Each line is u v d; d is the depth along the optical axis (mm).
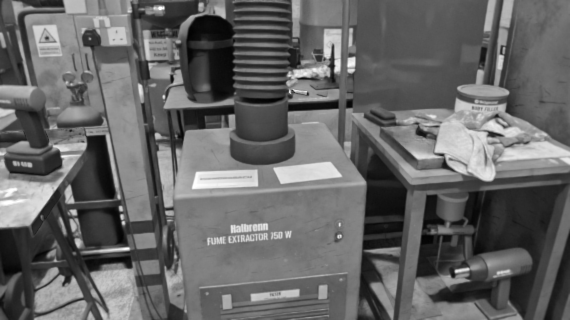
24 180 1156
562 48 1213
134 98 1415
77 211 2088
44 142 1179
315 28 3624
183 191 1052
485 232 1649
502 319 1332
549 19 1253
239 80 1148
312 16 3605
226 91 1758
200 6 3543
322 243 1138
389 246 2233
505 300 1335
